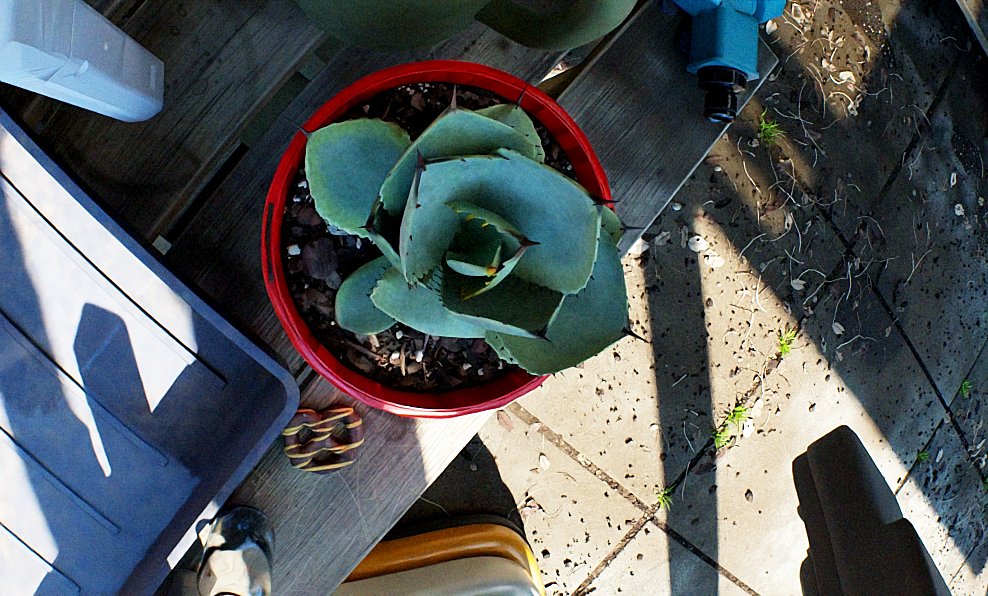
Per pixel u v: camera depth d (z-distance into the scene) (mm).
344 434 360
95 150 304
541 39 275
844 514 74
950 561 1407
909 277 1174
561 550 1051
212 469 315
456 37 346
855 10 1056
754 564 1175
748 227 1053
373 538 373
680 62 380
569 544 1053
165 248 662
